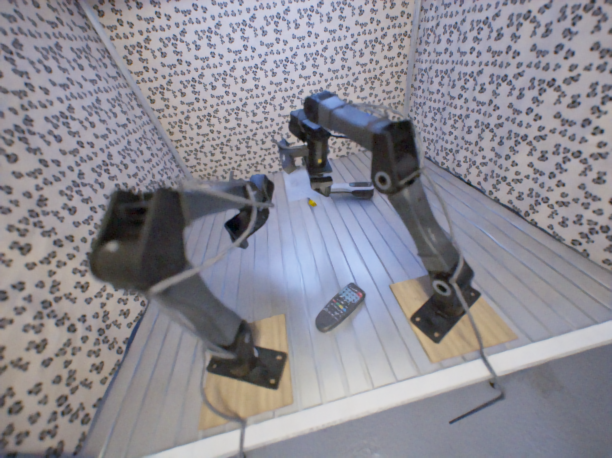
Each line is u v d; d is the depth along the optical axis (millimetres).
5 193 431
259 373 474
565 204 600
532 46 585
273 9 852
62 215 525
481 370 437
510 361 440
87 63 712
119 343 585
